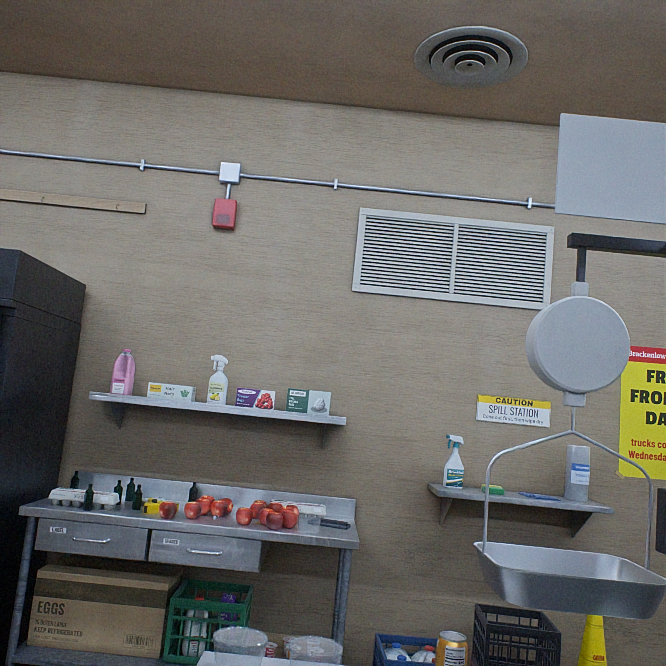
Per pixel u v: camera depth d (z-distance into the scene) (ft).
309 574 11.139
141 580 9.638
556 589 4.030
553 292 11.788
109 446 11.388
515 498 10.297
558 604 4.048
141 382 11.532
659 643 11.036
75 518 9.257
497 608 10.810
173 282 11.764
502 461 11.401
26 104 12.172
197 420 11.455
